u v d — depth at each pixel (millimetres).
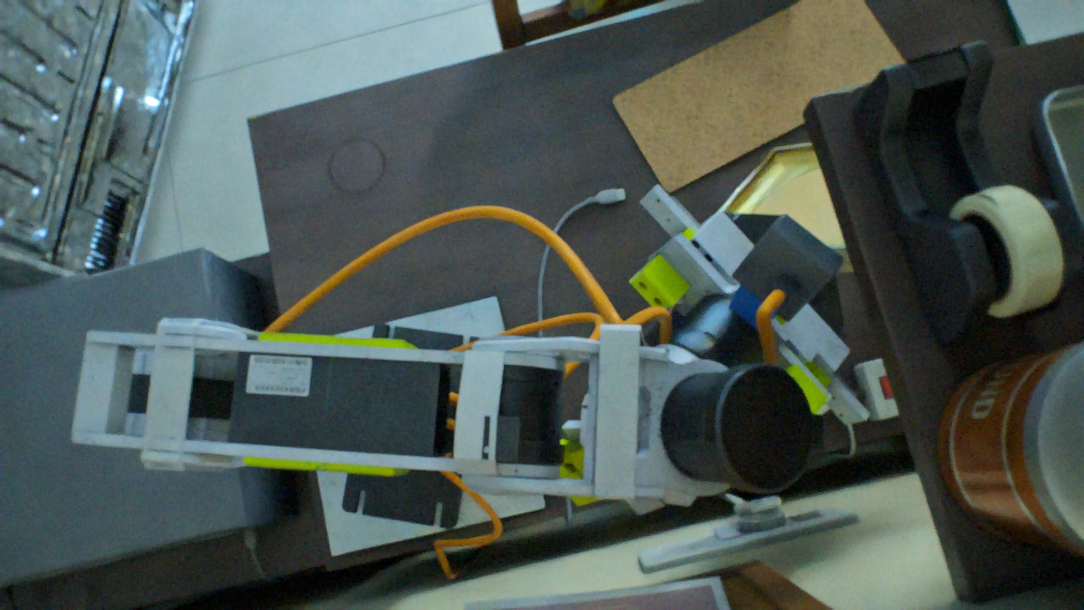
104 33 1510
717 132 914
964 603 348
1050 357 295
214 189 1762
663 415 405
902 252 370
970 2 925
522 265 907
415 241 921
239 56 1817
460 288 908
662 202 506
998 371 327
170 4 1750
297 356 430
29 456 879
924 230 342
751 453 368
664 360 410
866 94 360
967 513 344
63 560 855
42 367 896
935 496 355
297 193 943
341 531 853
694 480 411
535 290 901
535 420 408
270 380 428
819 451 847
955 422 337
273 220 939
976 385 336
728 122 915
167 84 1739
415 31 1795
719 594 409
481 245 915
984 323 356
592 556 812
